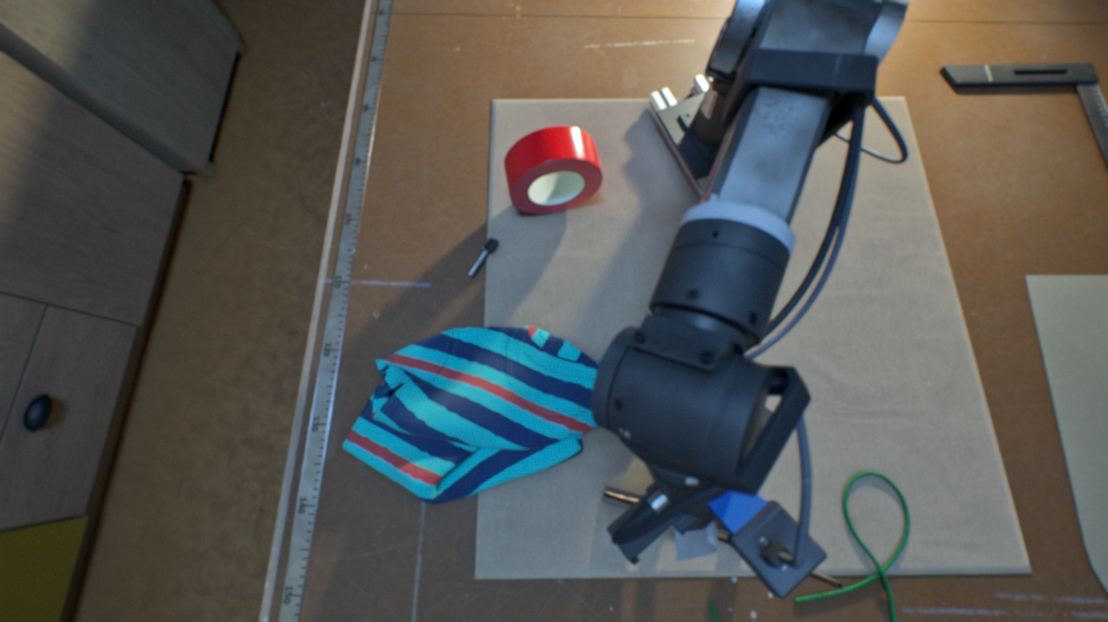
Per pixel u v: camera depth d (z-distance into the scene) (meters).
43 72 1.172
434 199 0.641
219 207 1.638
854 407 0.561
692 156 0.618
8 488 1.085
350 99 0.689
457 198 0.642
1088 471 0.539
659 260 0.615
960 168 0.656
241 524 1.347
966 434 0.552
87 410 1.265
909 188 0.645
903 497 0.528
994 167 0.656
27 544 1.126
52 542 1.183
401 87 0.695
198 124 1.590
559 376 0.556
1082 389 0.566
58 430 1.192
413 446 0.532
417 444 0.532
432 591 0.506
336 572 0.511
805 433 0.188
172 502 1.364
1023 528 0.524
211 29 1.642
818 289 0.263
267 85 1.786
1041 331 0.586
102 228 1.299
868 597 0.504
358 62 0.709
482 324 0.591
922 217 0.633
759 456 0.175
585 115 0.679
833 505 0.530
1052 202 0.641
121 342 1.361
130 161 1.380
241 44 1.804
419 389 0.540
